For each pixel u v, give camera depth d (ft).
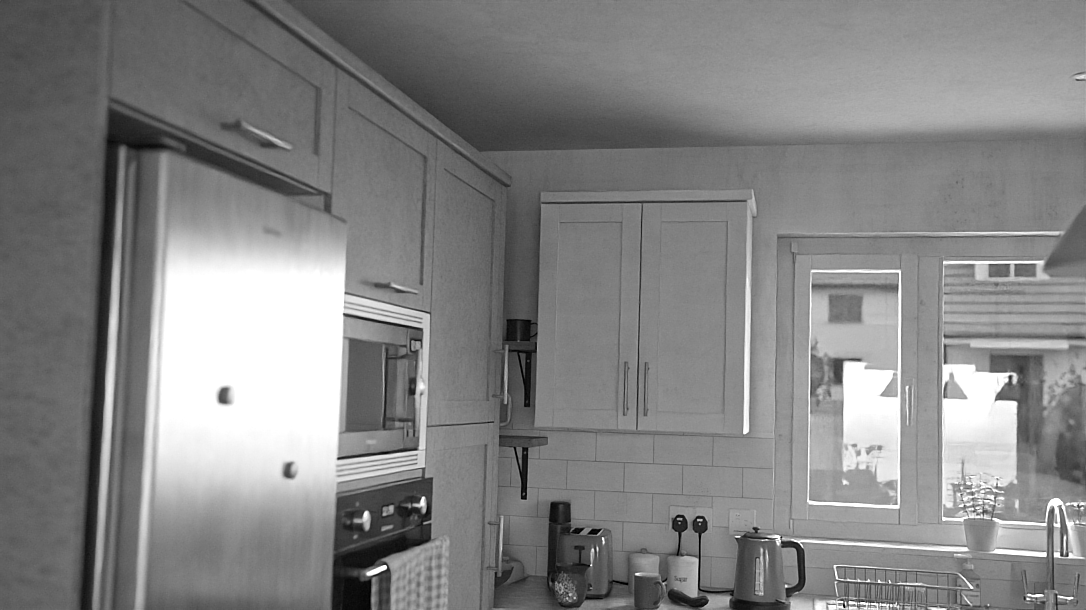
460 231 9.725
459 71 10.033
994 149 12.085
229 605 5.439
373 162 7.761
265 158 6.167
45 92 4.784
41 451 4.668
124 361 4.856
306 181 6.671
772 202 12.552
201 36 5.562
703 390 11.455
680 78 10.059
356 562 7.306
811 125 11.643
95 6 4.761
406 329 8.327
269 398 5.805
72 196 4.721
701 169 12.750
